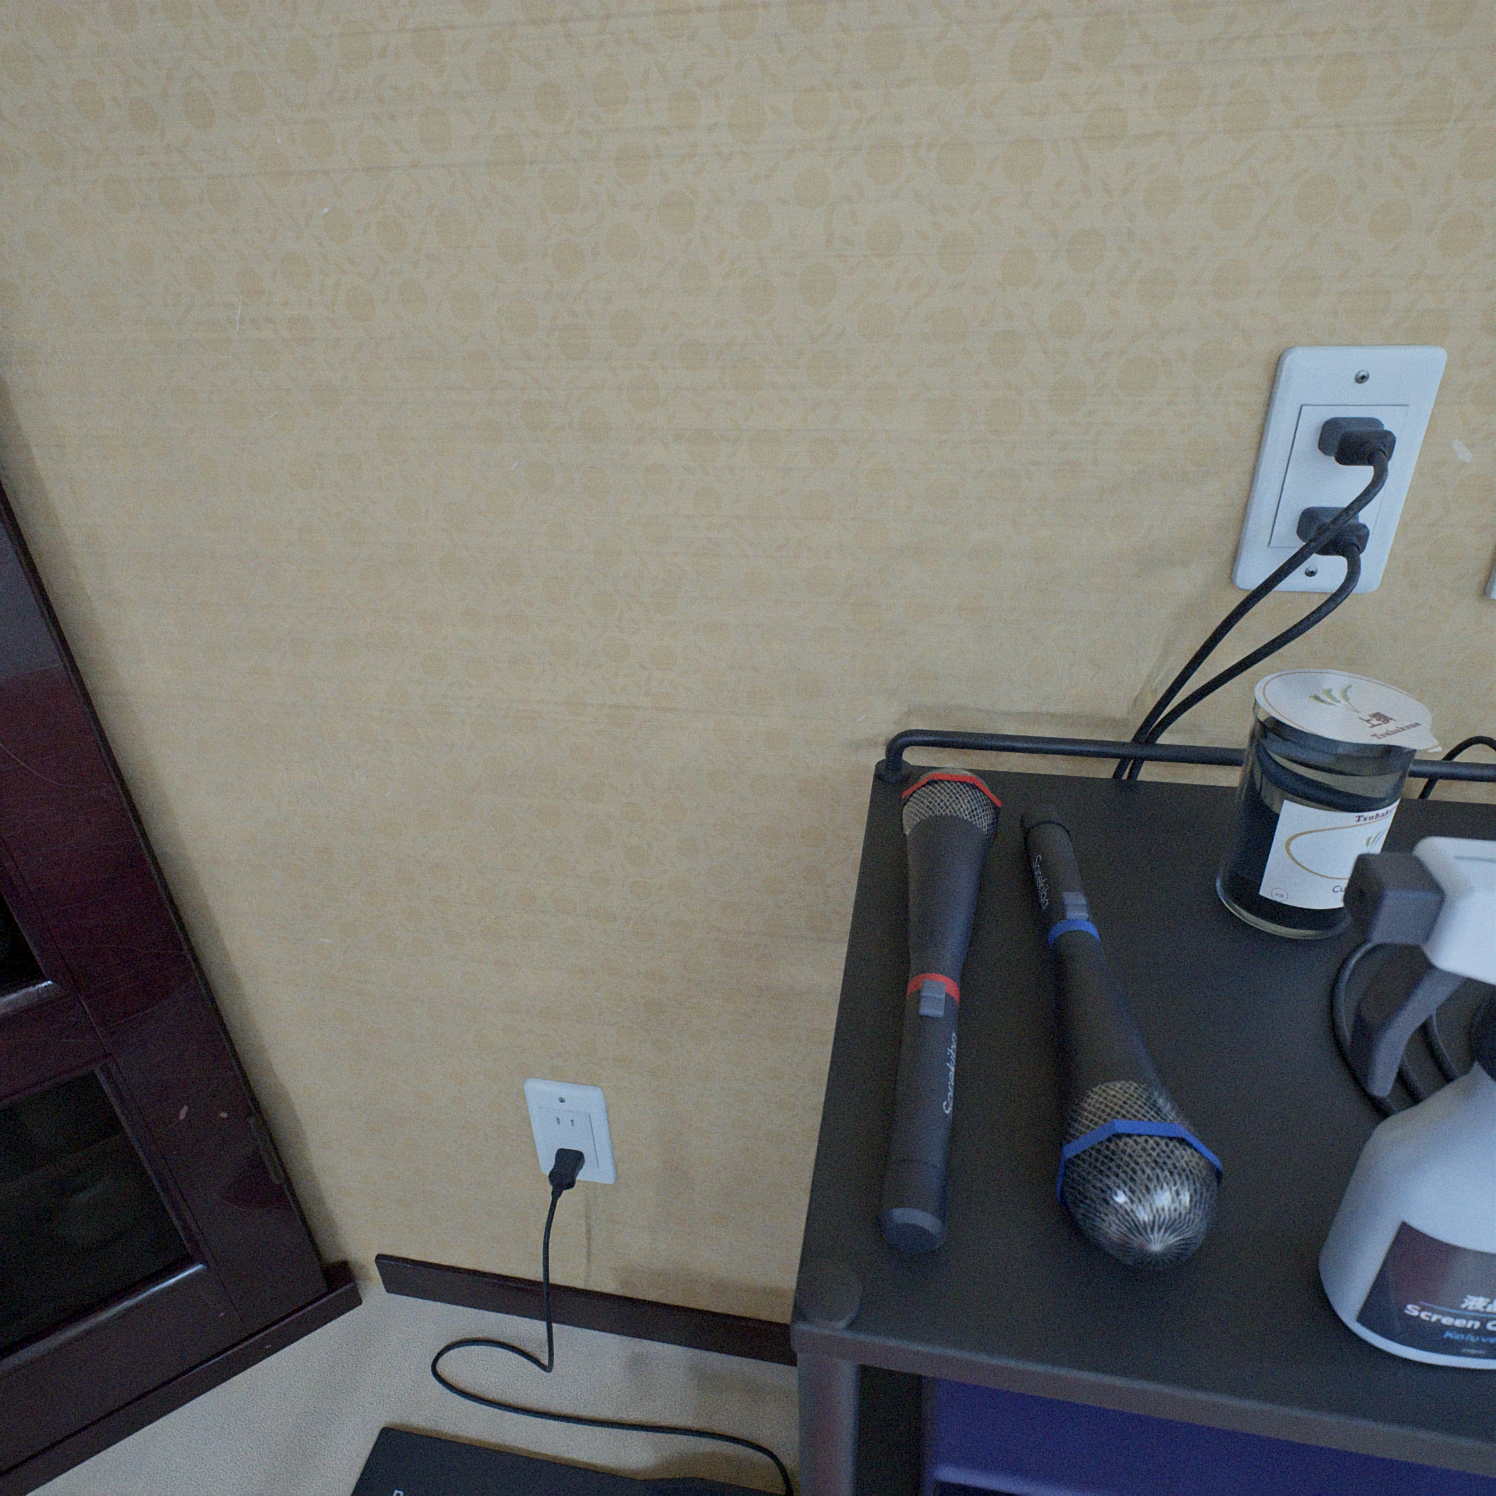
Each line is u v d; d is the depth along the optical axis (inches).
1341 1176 13.52
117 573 26.43
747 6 17.62
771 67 18.00
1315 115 16.86
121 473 24.87
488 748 26.98
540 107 19.03
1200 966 17.02
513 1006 32.00
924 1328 12.01
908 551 22.00
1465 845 9.16
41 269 22.59
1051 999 16.51
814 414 20.92
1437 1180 10.37
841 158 18.50
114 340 23.12
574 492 22.81
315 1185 39.55
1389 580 20.37
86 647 27.91
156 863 31.43
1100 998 14.68
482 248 20.53
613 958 30.06
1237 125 17.13
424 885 30.04
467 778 27.64
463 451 22.83
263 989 34.01
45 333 23.36
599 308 20.68
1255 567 20.43
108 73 20.22
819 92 18.05
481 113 19.28
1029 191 18.19
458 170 19.87
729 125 18.58
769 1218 34.98
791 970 28.91
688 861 27.61
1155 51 16.84
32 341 23.53
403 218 20.53
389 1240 40.55
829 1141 14.32
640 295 20.39
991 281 19.04
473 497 23.36
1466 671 20.99
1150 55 16.88
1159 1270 12.50
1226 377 19.09
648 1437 36.96
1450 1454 10.90
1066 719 23.29
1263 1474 15.08
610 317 20.73
